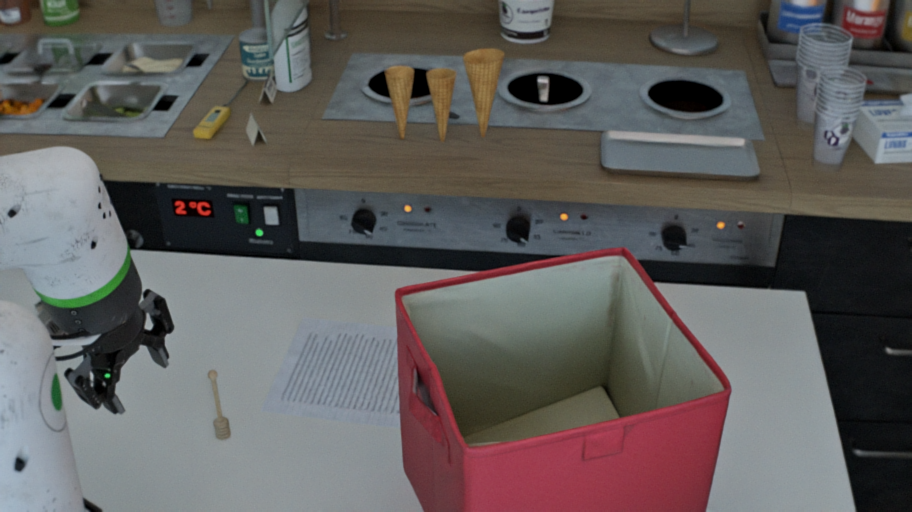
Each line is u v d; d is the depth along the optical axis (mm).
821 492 1283
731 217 1734
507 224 1781
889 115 1771
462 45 2165
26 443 533
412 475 1282
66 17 2307
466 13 2311
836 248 1745
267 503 1288
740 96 1959
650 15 2264
